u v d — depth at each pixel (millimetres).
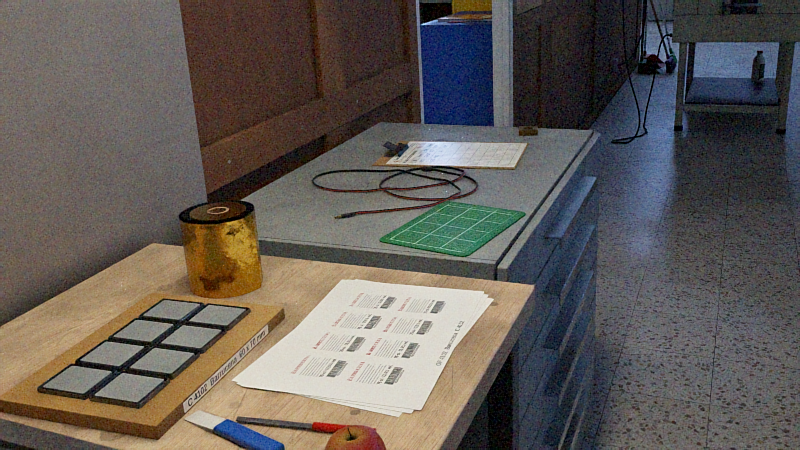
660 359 2730
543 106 4411
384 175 1780
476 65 3974
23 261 1212
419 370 973
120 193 1394
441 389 933
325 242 1406
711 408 2441
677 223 3943
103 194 1356
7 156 1170
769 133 5469
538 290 1507
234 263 1194
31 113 1204
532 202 1551
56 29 1234
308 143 2035
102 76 1332
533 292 1187
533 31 4130
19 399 927
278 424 876
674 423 2379
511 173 1743
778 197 4225
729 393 2513
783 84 5313
